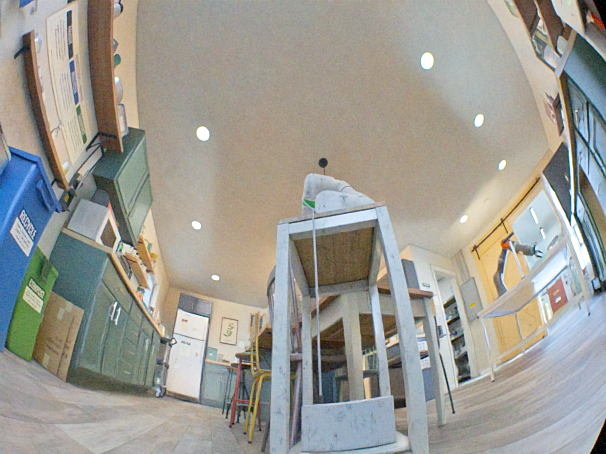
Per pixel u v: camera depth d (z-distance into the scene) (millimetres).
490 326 2876
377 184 2889
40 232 532
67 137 980
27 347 413
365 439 366
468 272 3692
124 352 1549
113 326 1350
